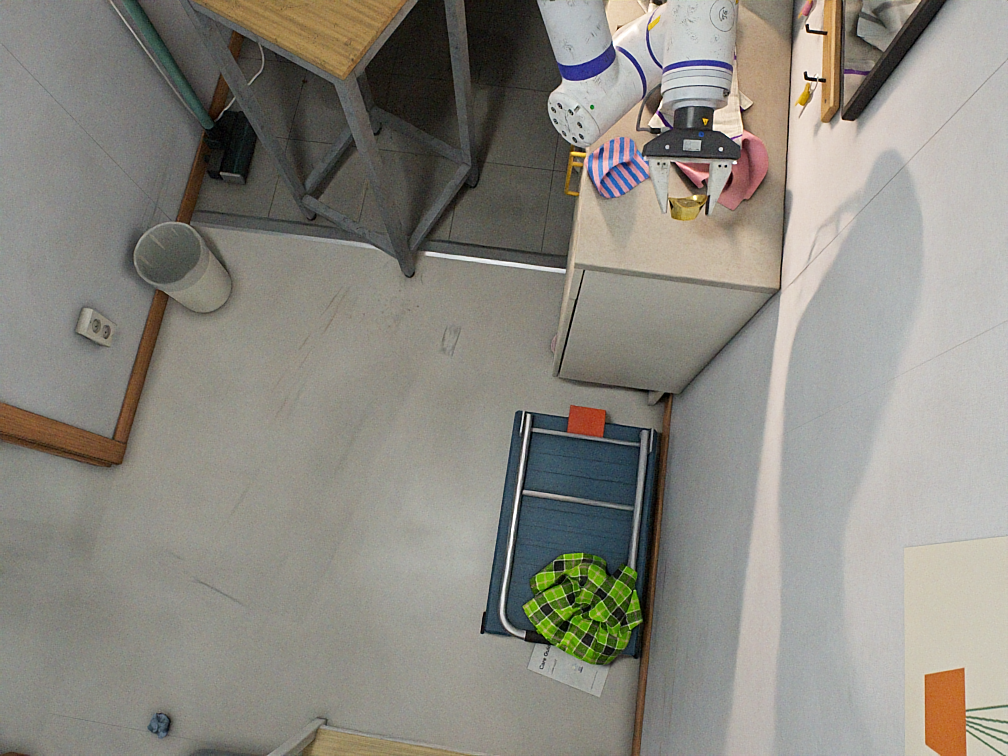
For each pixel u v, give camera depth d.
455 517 1.986
